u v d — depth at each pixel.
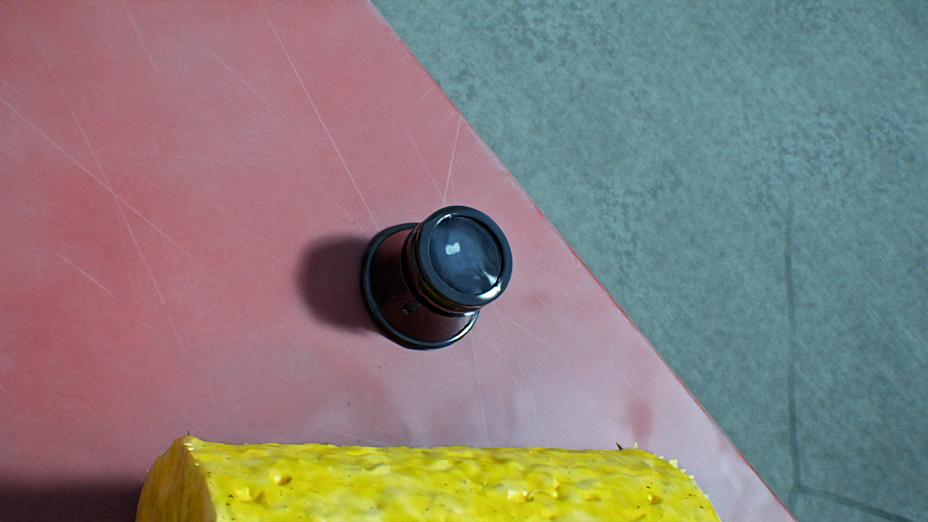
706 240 1.783
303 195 0.325
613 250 1.696
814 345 1.810
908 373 1.880
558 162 1.704
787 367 1.770
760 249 1.828
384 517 0.222
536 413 0.336
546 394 0.339
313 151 0.331
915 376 1.885
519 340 0.341
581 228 1.683
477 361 0.333
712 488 0.355
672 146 1.817
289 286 0.314
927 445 1.845
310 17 0.346
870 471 1.774
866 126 2.038
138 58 0.317
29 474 0.269
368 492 0.227
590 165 1.730
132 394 0.286
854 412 1.800
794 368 1.776
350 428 0.308
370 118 0.344
